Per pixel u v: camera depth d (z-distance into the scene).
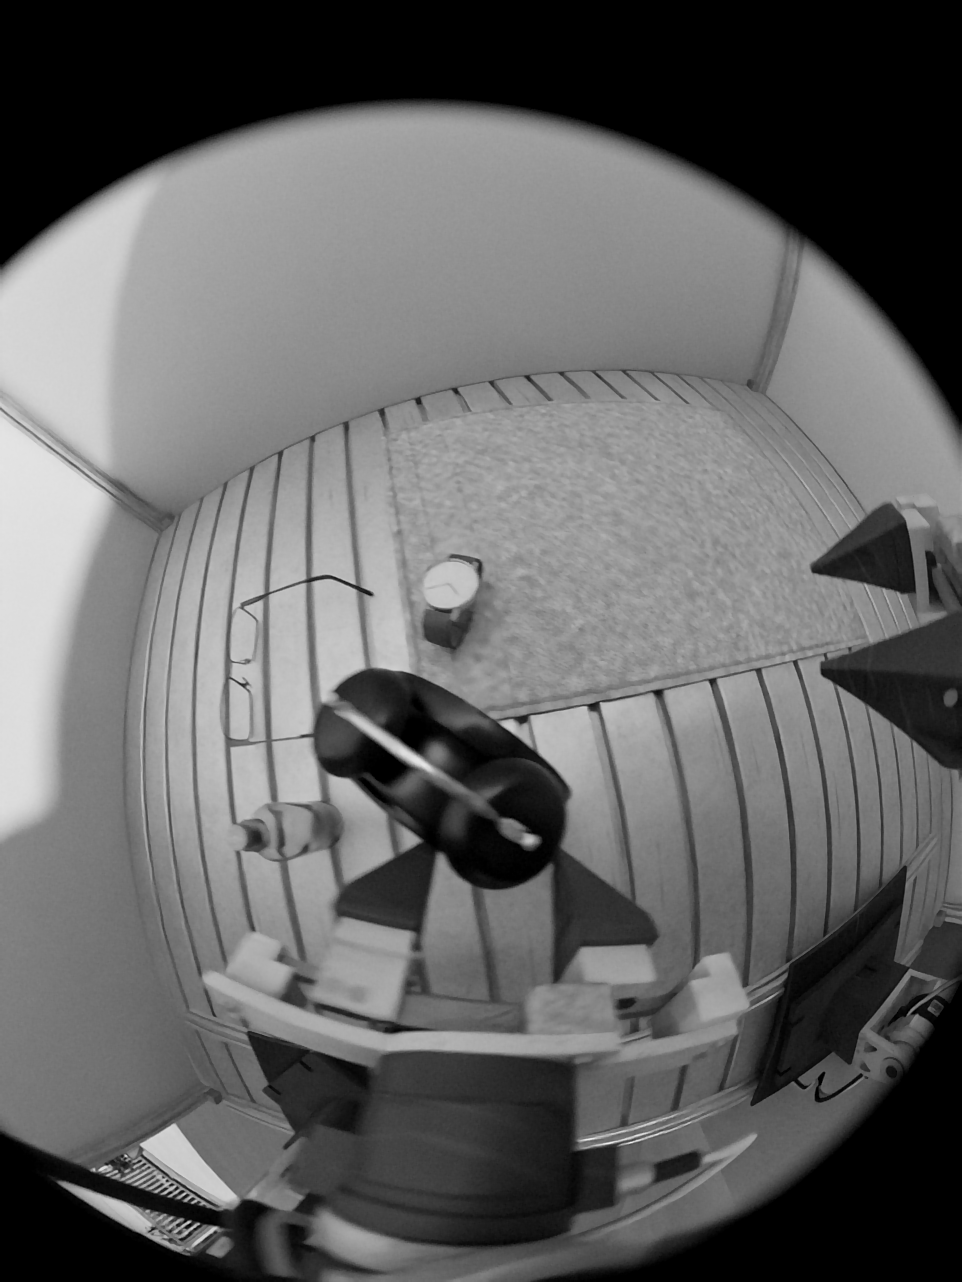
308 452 0.386
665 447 0.254
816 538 0.186
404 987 0.082
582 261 0.139
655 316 0.190
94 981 0.191
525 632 0.252
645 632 0.228
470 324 0.254
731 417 0.237
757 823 0.176
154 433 0.293
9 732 0.194
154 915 0.294
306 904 0.253
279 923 0.255
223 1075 0.226
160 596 0.401
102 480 0.304
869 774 0.136
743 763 0.190
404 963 0.082
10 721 0.197
